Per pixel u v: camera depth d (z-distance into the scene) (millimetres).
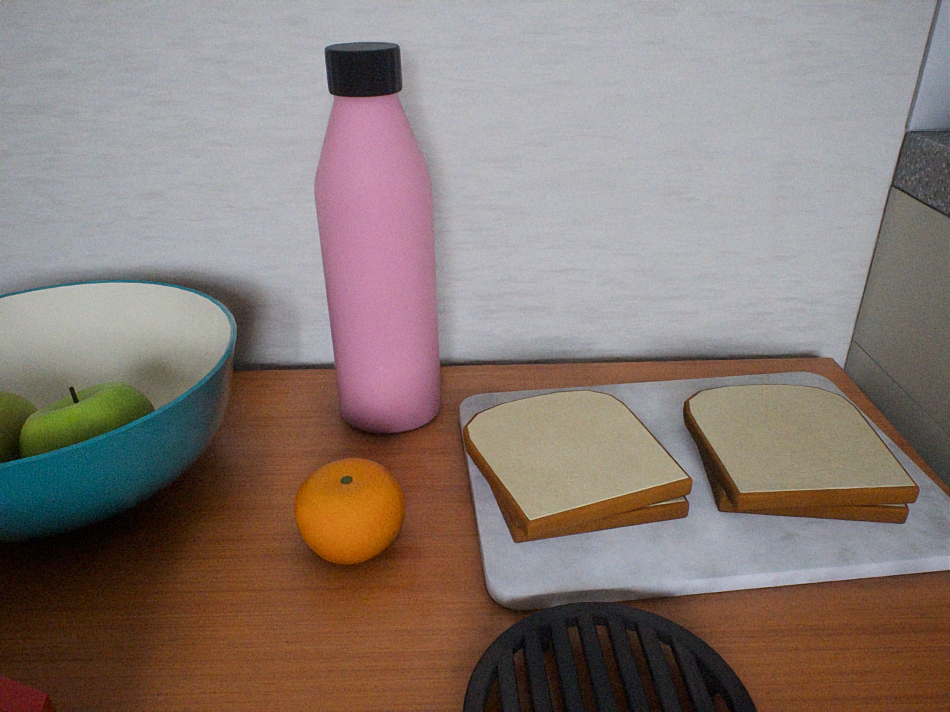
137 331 530
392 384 489
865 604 375
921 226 518
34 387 515
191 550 415
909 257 533
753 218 566
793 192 556
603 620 350
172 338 524
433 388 513
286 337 606
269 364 618
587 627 343
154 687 339
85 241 564
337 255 452
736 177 550
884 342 567
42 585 394
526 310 599
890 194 555
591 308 599
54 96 513
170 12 490
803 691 332
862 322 598
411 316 473
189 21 493
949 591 381
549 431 451
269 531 428
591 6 493
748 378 546
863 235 574
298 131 528
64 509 369
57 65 504
